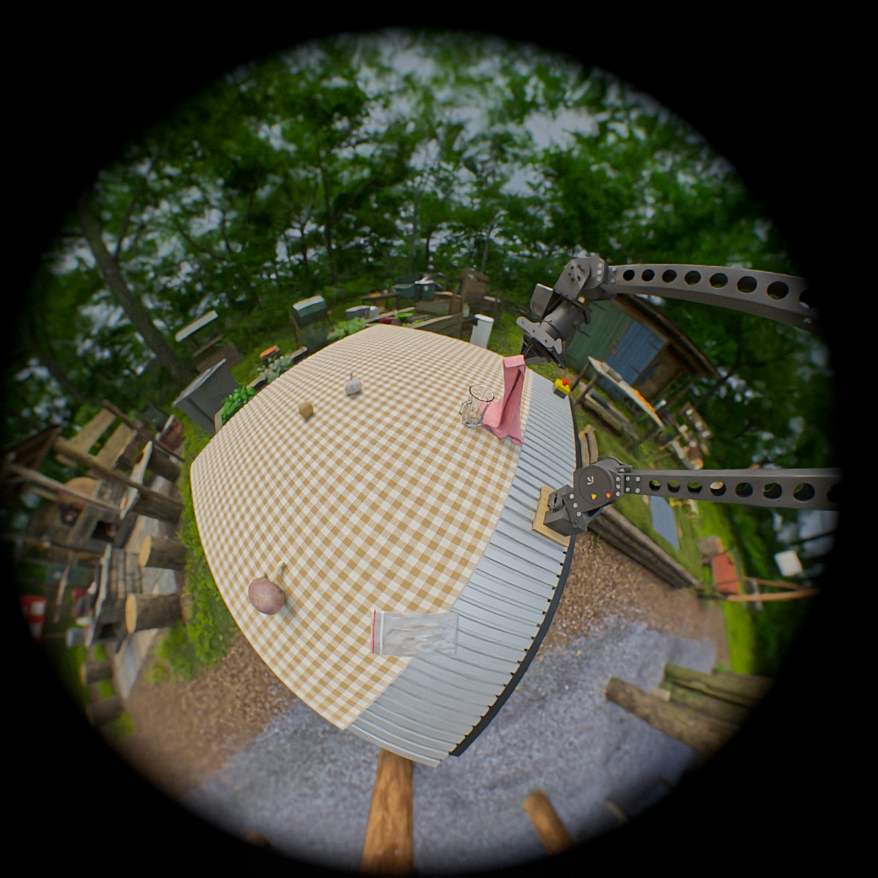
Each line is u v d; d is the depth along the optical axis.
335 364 0.635
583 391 1.615
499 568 0.256
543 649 0.455
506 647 0.158
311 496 0.325
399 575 0.253
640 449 1.501
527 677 0.347
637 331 1.025
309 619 0.180
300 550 0.258
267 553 0.239
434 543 0.288
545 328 0.203
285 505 0.307
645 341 0.995
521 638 0.164
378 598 0.225
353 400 0.493
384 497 0.336
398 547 0.282
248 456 0.370
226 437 0.410
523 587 0.228
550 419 0.490
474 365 0.642
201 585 0.449
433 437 0.421
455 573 0.256
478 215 3.793
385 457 0.387
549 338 0.190
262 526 0.270
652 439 1.746
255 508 0.290
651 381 1.468
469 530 0.302
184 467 1.024
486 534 0.296
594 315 1.510
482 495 0.342
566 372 2.594
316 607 0.198
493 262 12.206
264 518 0.281
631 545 0.606
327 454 0.386
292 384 0.567
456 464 0.382
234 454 0.370
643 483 0.101
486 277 2.184
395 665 0.146
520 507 0.325
